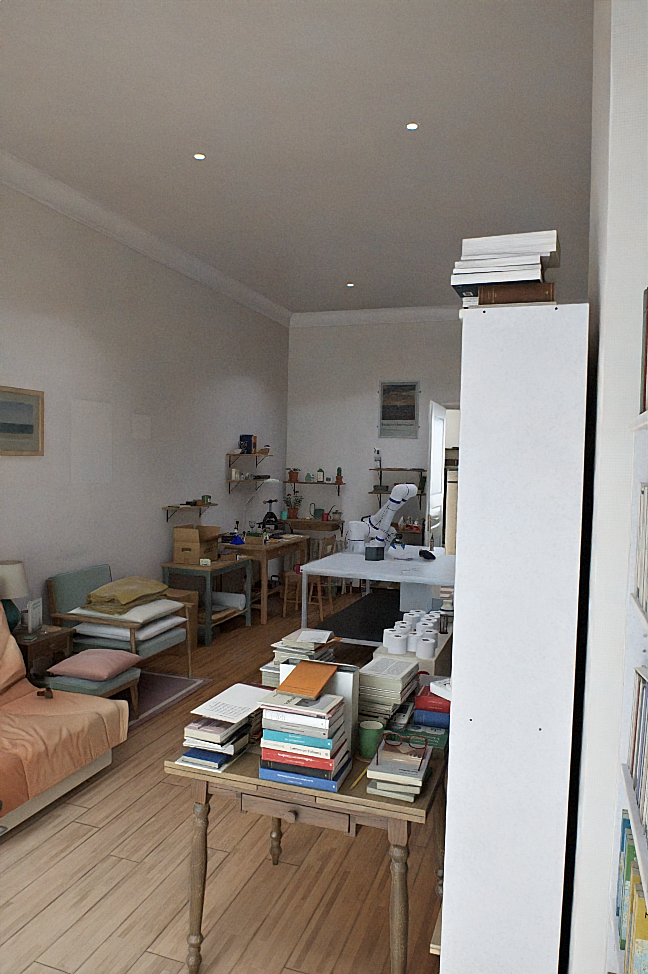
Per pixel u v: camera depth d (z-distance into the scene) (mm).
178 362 6233
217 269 6646
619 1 1337
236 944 2277
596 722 1404
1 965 2136
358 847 2887
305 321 8621
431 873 2708
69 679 3955
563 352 1528
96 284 5088
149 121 3692
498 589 1594
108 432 5298
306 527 8365
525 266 1558
